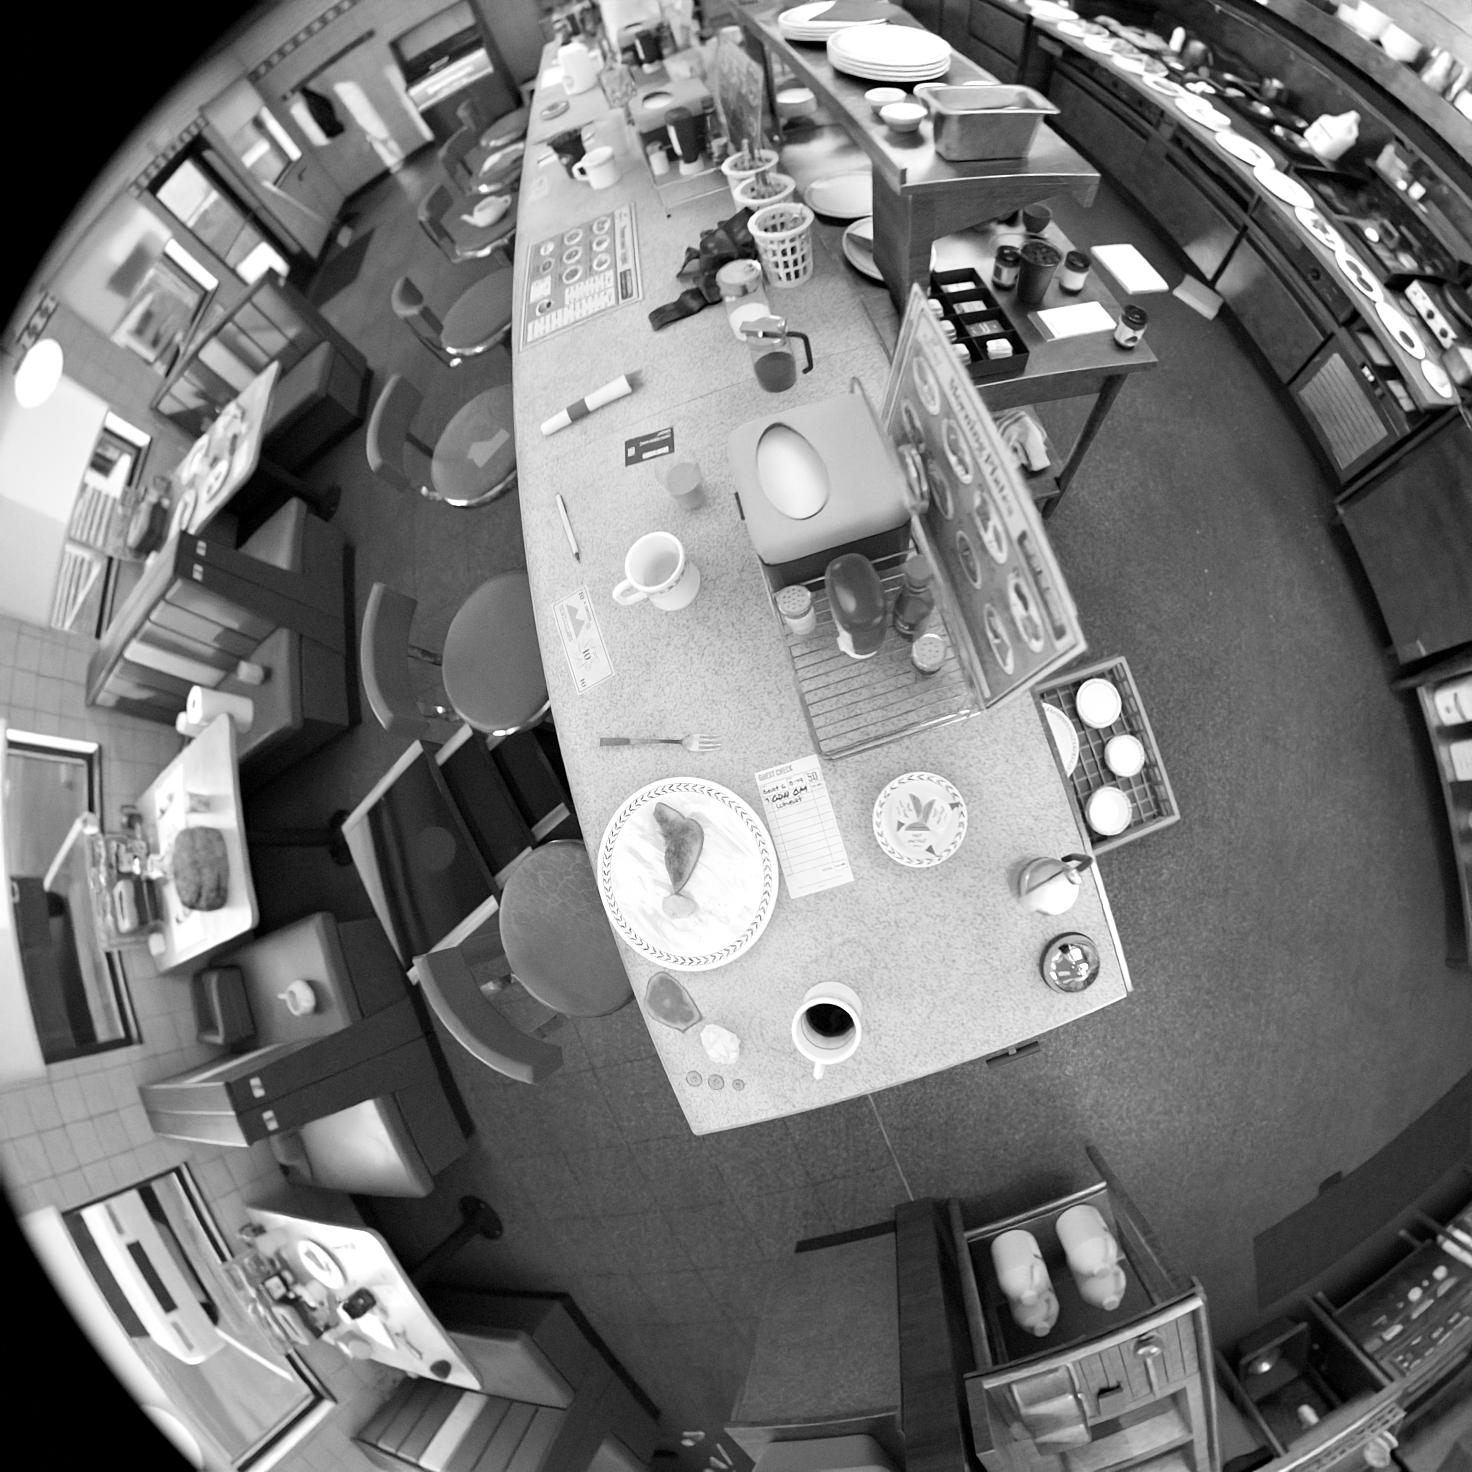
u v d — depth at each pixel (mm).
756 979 766
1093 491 1977
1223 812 1872
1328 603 1945
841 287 870
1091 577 1945
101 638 979
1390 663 1925
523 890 1081
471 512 1982
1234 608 1939
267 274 1050
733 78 711
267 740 1446
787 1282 1479
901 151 560
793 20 573
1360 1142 1735
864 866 780
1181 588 1944
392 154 2197
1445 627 1472
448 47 1413
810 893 776
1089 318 1087
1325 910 1836
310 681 1600
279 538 1510
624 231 896
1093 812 1666
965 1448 687
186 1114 734
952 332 1038
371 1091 1316
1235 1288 1675
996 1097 1787
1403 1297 1257
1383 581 1710
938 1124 1778
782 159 1165
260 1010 1338
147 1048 869
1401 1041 1777
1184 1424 891
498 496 1220
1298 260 1410
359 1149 1299
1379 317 1136
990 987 765
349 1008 1385
